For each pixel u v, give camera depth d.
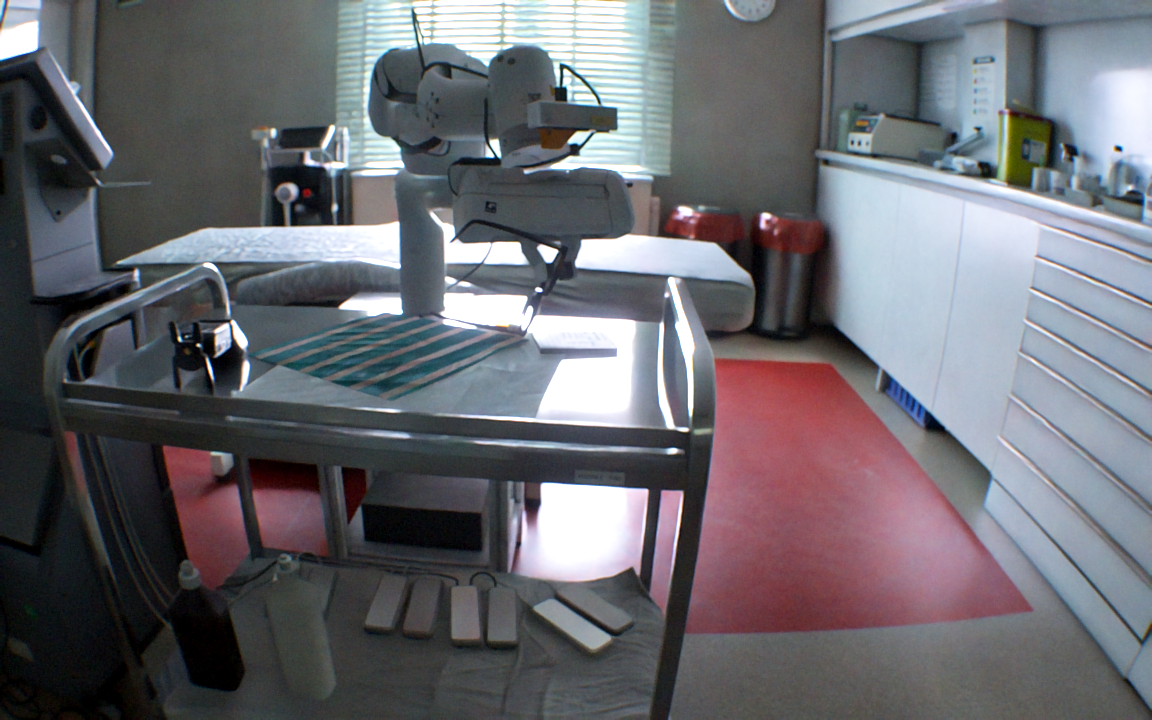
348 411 0.752
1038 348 1.731
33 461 1.013
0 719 1.011
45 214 1.033
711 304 1.788
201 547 1.734
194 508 1.917
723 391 2.956
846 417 2.708
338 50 3.567
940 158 2.965
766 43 3.548
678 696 1.327
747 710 1.278
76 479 0.816
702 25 3.537
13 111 0.925
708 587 1.686
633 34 3.498
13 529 0.969
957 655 1.367
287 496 2.031
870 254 3.049
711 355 0.749
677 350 1.055
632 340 1.095
